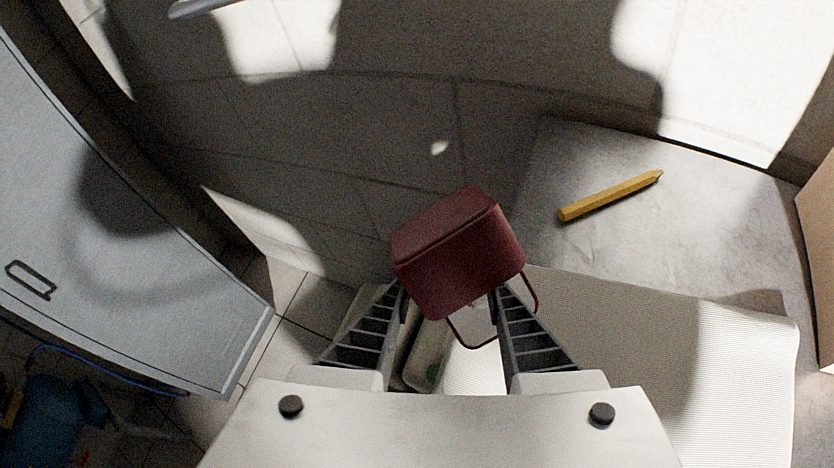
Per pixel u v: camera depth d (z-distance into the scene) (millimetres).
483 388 218
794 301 183
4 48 318
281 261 1402
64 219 530
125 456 1041
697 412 171
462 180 524
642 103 292
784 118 207
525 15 278
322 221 873
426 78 393
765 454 136
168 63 553
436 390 223
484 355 229
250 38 434
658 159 288
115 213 645
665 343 202
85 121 807
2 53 318
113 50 578
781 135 220
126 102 779
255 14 392
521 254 139
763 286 199
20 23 504
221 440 64
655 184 274
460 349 235
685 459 158
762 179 247
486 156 461
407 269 135
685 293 218
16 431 510
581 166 301
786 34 155
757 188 244
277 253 1325
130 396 1058
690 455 158
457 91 391
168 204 1195
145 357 777
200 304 939
